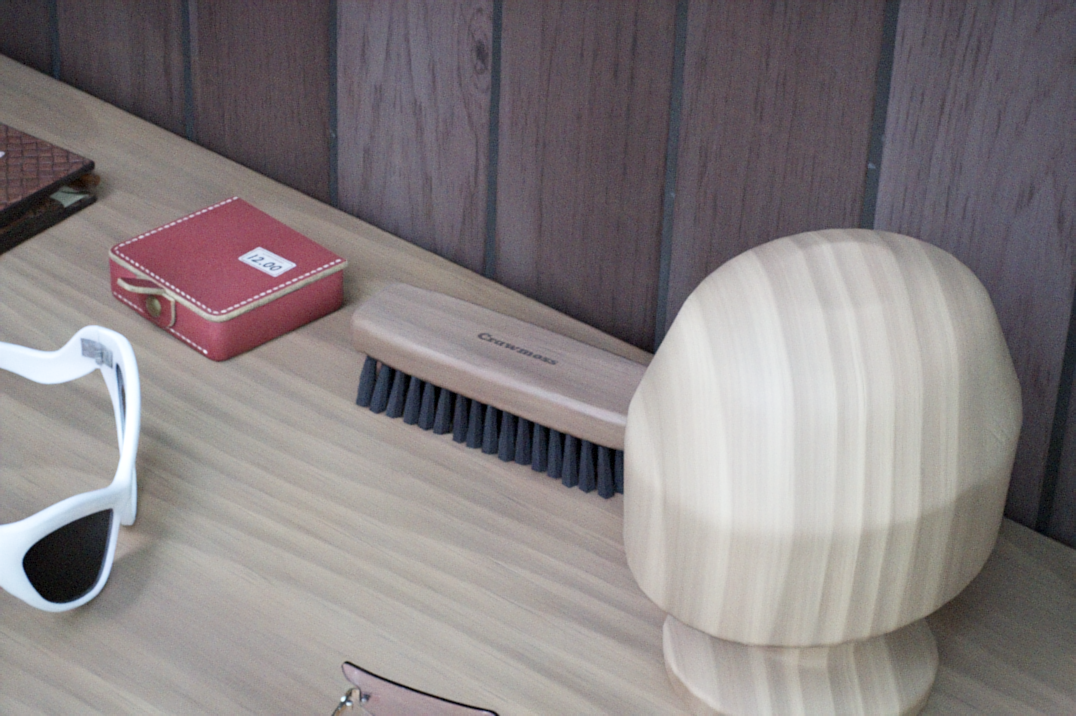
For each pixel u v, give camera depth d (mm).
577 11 1153
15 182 1264
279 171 1323
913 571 922
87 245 1261
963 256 1073
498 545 1077
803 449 891
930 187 1070
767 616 917
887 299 917
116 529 1043
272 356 1187
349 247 1268
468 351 1124
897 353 903
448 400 1132
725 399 897
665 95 1140
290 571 1059
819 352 899
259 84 1307
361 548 1073
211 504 1094
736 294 926
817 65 1081
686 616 930
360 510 1094
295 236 1227
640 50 1139
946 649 1032
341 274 1212
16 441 1126
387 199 1281
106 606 1036
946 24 1033
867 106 1073
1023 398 1082
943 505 914
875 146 1081
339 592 1048
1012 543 1090
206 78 1331
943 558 930
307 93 1287
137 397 1064
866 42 1061
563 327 1216
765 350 901
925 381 902
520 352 1124
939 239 1077
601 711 994
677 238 1169
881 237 962
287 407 1154
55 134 1351
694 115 1134
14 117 1364
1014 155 1037
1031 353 1070
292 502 1097
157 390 1162
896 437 898
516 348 1126
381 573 1060
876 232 970
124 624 1027
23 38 1415
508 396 1110
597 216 1195
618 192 1181
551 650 1023
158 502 1094
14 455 1118
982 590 1064
